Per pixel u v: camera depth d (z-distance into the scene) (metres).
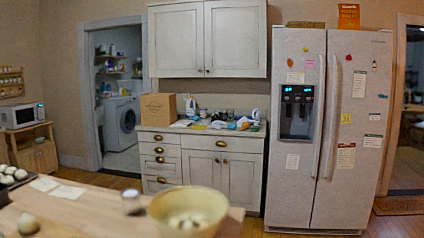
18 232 0.632
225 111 2.683
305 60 1.660
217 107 2.720
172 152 2.247
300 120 1.856
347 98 1.640
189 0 2.244
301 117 1.820
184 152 2.219
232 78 2.625
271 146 1.828
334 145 1.719
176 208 0.825
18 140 2.836
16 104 2.669
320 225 1.851
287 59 1.689
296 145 1.784
